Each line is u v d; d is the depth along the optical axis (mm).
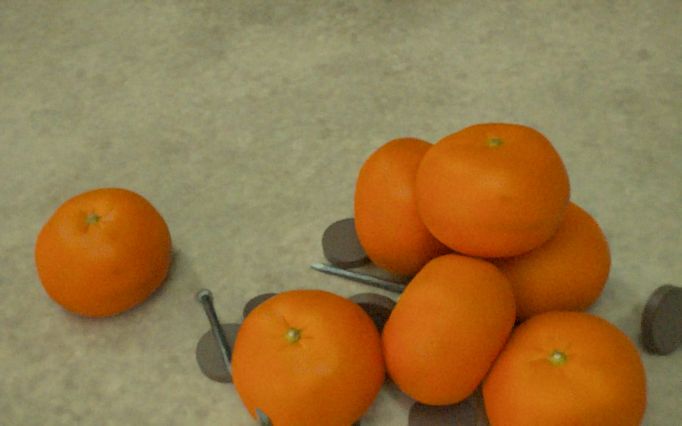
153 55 494
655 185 405
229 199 417
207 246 398
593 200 401
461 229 310
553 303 332
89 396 350
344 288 377
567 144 426
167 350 362
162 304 378
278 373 310
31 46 507
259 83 472
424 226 345
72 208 367
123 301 360
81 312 362
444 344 299
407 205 344
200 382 351
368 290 376
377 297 343
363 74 471
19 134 457
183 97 468
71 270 352
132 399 348
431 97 455
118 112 464
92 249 353
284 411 309
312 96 462
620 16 490
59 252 354
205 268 390
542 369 301
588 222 345
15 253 403
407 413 336
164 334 368
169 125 454
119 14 522
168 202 418
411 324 304
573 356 301
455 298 301
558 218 315
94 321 374
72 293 354
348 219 396
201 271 389
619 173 411
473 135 322
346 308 322
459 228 310
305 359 309
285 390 308
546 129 434
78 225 360
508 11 499
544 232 313
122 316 375
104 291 355
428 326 301
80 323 374
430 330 300
